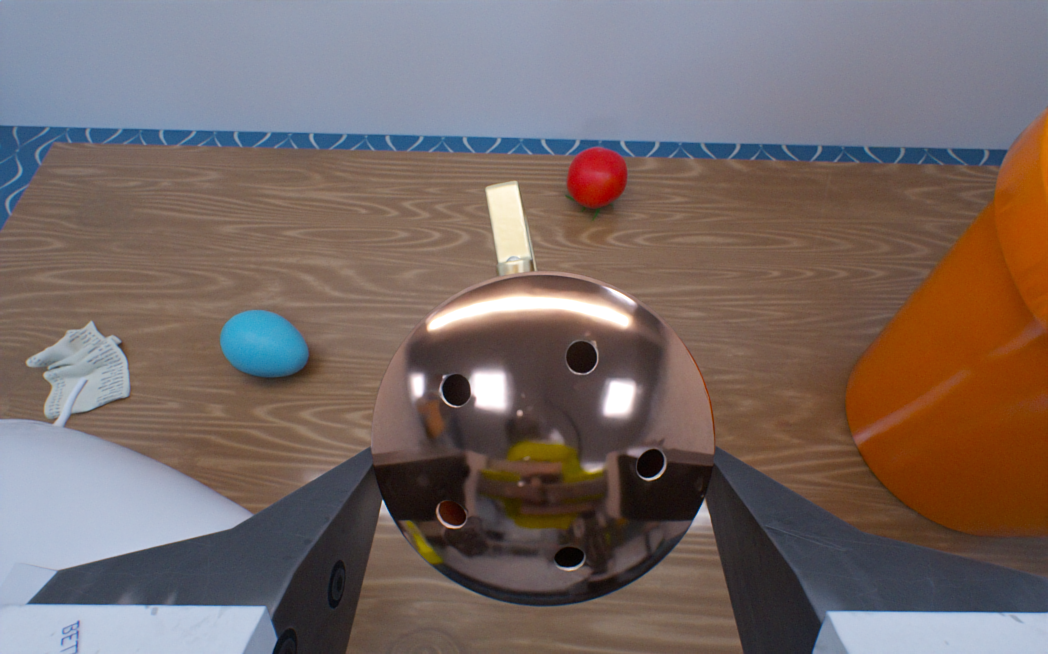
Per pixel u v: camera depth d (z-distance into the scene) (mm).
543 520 112
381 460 121
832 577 83
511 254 161
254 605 80
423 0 508
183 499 304
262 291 562
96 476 308
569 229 588
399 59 564
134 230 600
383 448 120
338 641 103
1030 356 277
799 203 597
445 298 553
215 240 592
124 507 288
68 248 591
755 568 100
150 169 640
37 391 518
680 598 428
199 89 612
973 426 332
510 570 118
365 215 603
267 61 575
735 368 513
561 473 109
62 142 663
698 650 412
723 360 516
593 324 113
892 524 448
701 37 525
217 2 520
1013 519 366
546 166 629
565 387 109
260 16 531
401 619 425
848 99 577
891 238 574
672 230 585
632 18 512
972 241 325
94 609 77
